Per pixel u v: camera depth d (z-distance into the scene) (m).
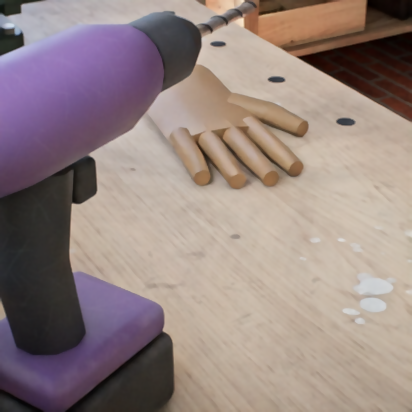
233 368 0.660
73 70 0.496
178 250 0.783
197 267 0.763
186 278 0.750
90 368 0.551
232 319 0.706
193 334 0.691
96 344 0.562
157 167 0.902
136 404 0.595
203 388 0.642
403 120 0.985
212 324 0.701
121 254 0.778
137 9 1.268
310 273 0.755
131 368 0.585
